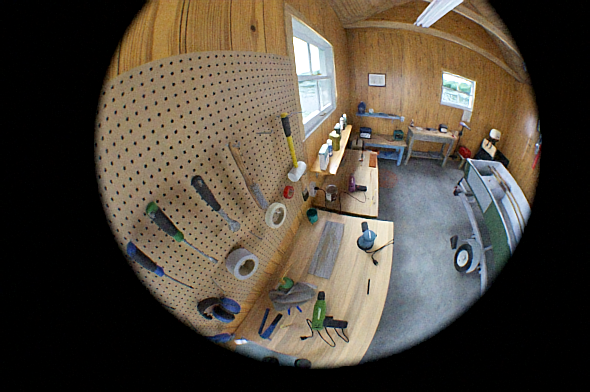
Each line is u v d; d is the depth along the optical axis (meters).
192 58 0.159
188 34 0.129
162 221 0.091
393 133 2.802
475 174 0.895
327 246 0.685
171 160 0.157
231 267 0.224
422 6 1.040
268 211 0.438
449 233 0.975
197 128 0.216
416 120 2.431
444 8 0.251
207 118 0.239
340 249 0.668
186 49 0.145
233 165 0.328
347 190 1.214
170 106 0.143
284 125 0.490
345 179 1.357
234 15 0.219
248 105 0.360
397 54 1.941
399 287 0.665
